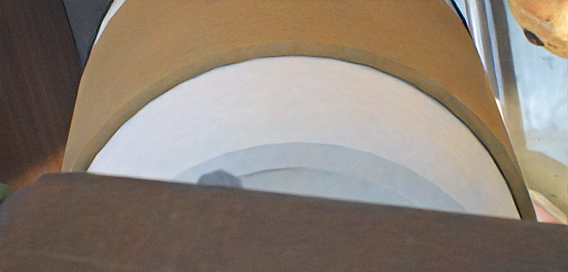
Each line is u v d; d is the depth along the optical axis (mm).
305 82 99
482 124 108
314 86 98
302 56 106
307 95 96
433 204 92
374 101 97
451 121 105
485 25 387
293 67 103
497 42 399
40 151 494
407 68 106
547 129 406
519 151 416
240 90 98
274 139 91
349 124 92
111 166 99
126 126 106
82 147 109
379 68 106
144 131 100
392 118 95
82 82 153
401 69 106
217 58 106
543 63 394
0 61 470
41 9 488
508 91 407
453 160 94
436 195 92
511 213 98
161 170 92
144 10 140
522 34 393
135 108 107
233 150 91
